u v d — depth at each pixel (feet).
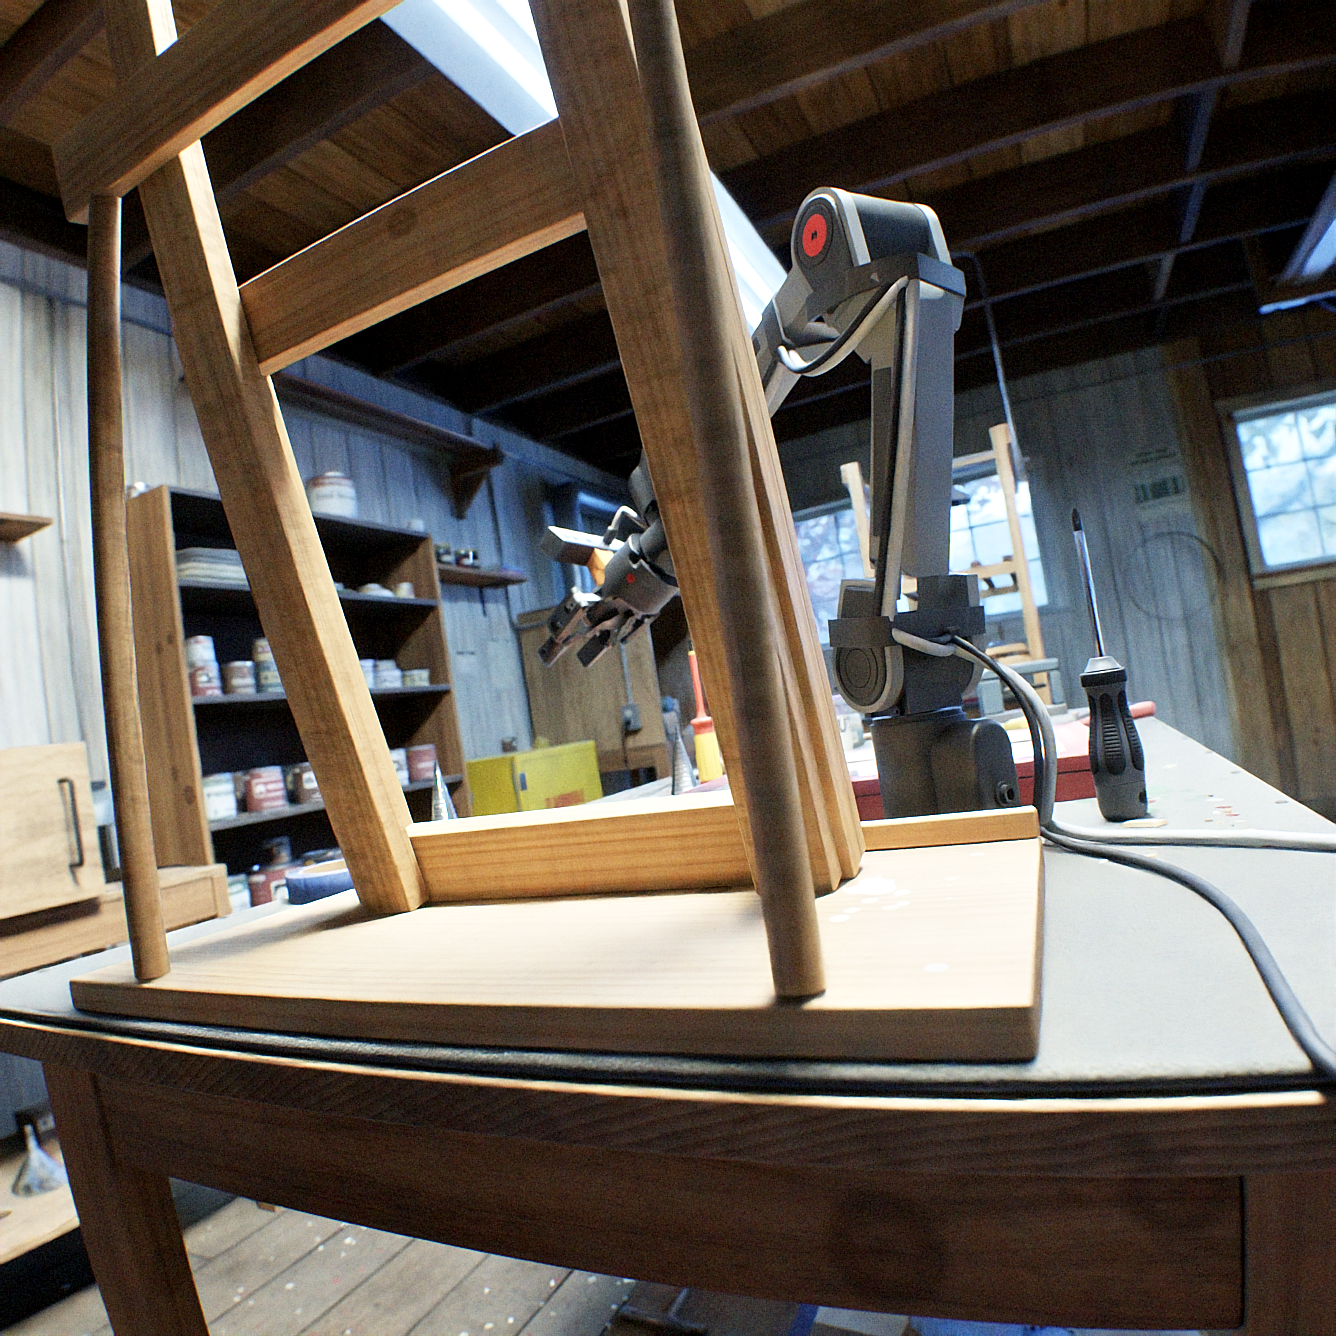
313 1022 1.122
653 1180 1.036
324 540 9.587
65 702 7.070
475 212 1.261
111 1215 1.559
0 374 6.811
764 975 0.940
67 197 1.418
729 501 0.872
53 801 4.785
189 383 1.567
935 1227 0.890
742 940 1.094
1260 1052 0.666
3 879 4.439
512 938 1.295
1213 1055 0.681
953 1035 0.771
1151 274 12.248
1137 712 3.726
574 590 2.756
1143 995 0.839
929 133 8.284
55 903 4.691
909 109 8.353
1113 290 12.837
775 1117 0.813
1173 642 14.696
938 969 0.865
